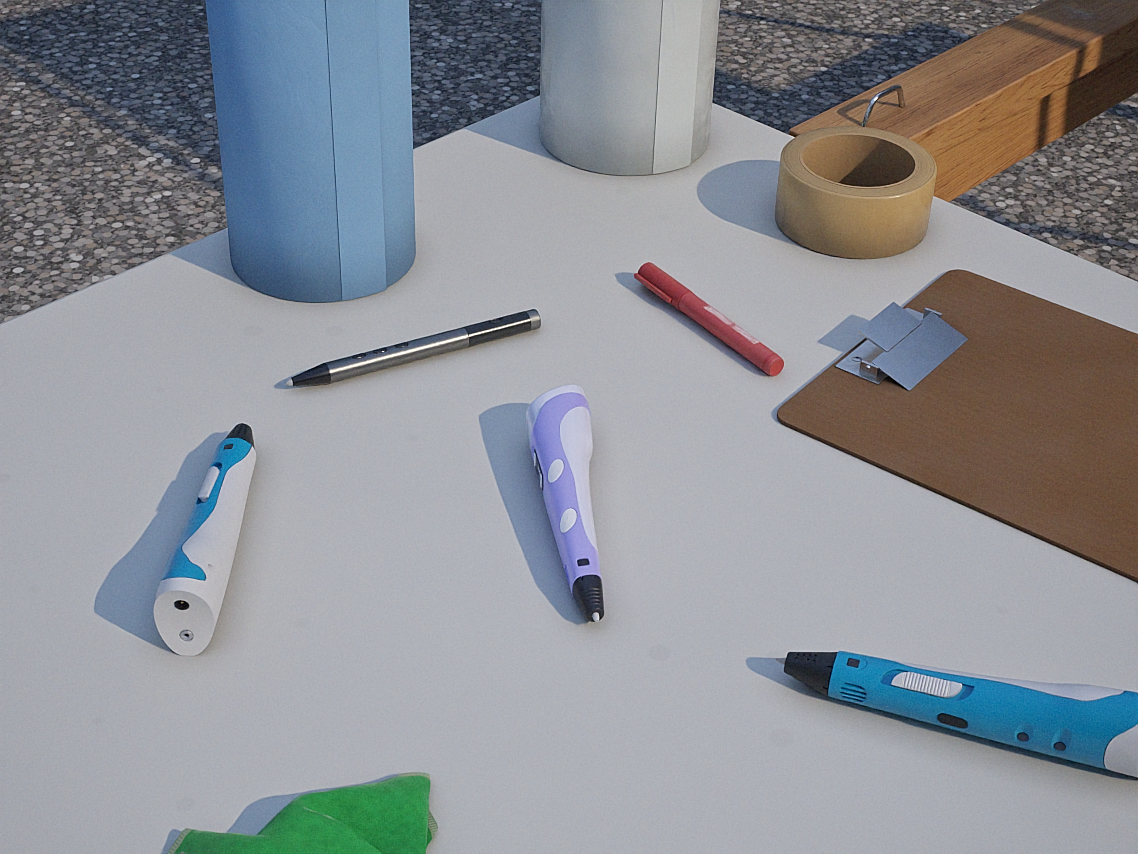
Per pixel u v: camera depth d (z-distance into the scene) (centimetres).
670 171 135.7
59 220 276.4
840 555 100.0
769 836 83.6
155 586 96.6
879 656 93.5
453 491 103.8
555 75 133.2
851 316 119.9
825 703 90.7
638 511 102.7
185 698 90.0
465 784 85.8
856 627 95.3
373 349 115.4
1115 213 285.5
